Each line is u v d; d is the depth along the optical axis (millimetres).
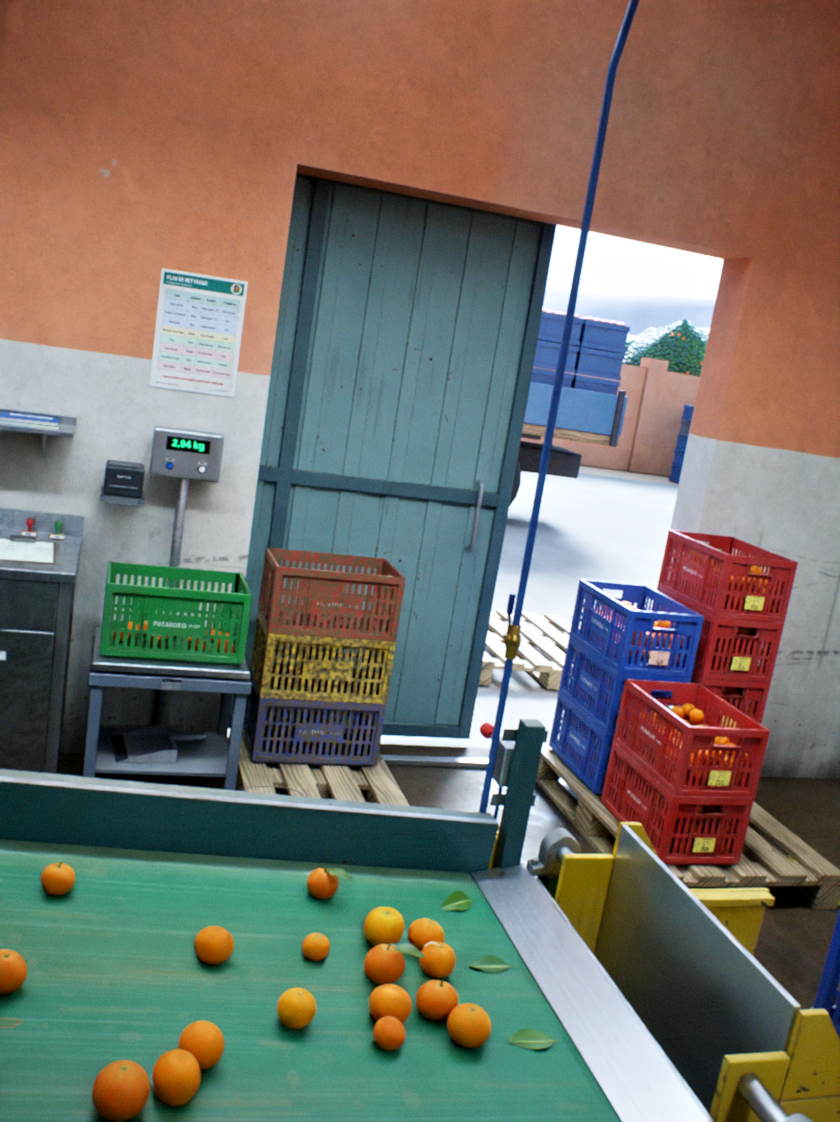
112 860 1718
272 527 4506
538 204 4220
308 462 4500
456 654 4894
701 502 4759
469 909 1819
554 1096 1373
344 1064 1347
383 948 1541
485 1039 1426
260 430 4132
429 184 4086
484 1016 1434
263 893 1722
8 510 3927
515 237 4514
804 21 4339
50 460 3947
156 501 4088
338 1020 1435
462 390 4618
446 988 1481
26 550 3654
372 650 4085
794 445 4795
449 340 4550
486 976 1623
